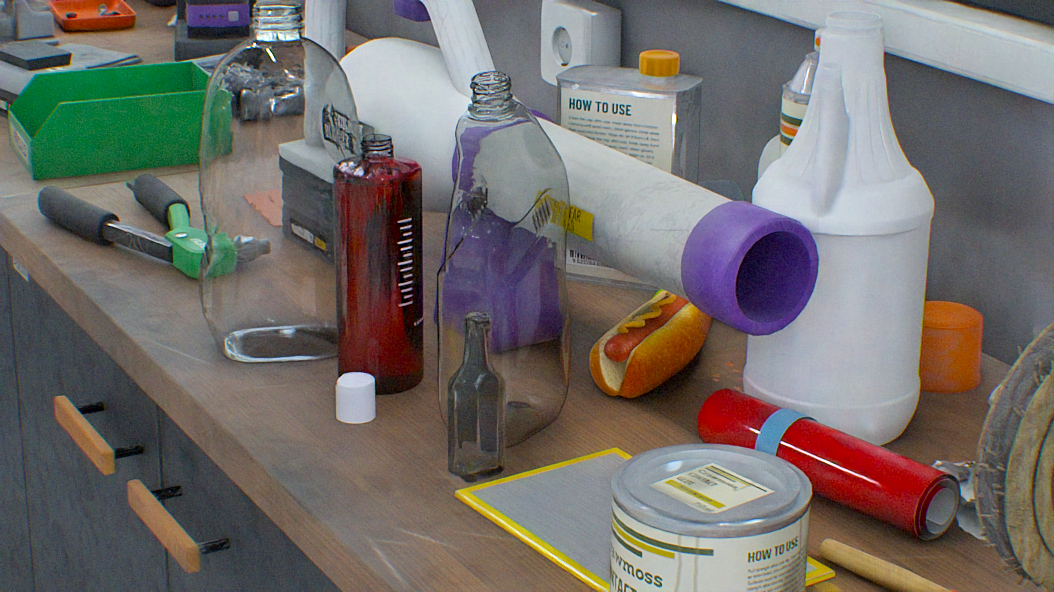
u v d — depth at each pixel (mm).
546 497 1289
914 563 1214
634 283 1683
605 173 1384
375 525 1257
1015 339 1525
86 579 1867
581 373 1505
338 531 1248
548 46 1996
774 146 1645
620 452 1357
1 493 2130
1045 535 948
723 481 1047
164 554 1629
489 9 2190
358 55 1630
